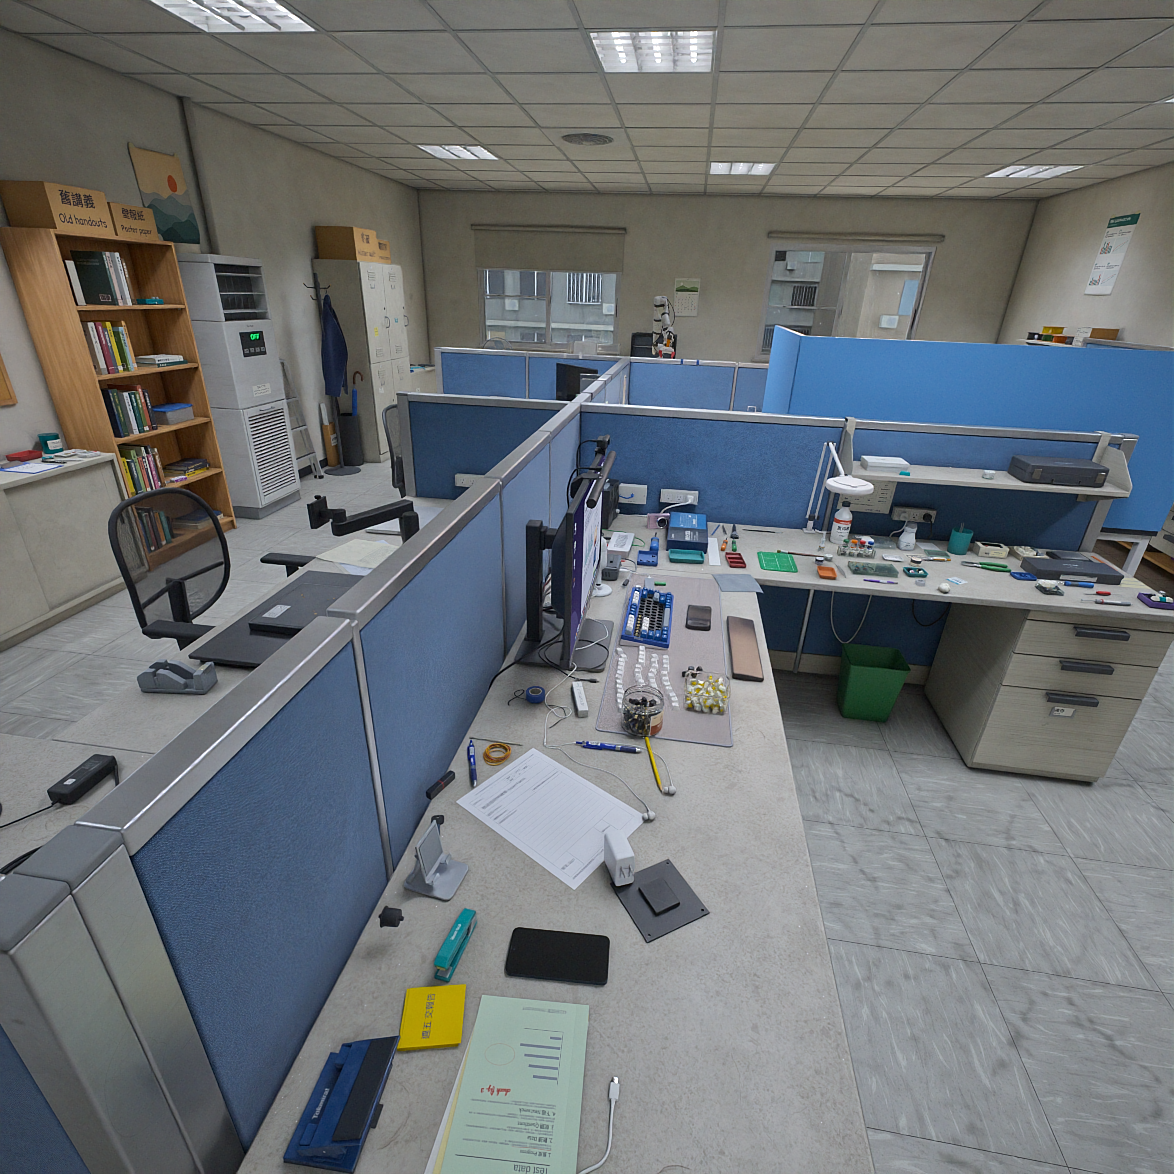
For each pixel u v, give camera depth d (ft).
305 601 5.879
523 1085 2.528
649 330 25.595
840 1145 2.395
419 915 3.202
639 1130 2.415
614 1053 2.654
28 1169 2.009
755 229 23.568
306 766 2.629
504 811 3.854
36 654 9.697
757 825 3.826
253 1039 2.447
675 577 7.126
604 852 3.511
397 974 2.926
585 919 3.213
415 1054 2.625
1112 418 8.047
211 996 2.175
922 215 22.626
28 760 4.124
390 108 13.552
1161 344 15.583
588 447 8.852
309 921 2.778
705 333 25.328
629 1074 2.585
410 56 10.435
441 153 17.931
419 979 2.908
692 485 8.859
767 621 9.573
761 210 23.287
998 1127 4.544
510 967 2.947
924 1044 5.030
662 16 8.578
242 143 15.252
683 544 7.818
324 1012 2.764
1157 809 7.501
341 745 2.908
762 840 3.721
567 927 3.169
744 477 8.701
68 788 3.783
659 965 3.007
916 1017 5.217
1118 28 8.490
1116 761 8.272
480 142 16.321
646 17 8.627
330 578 6.556
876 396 8.387
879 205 22.690
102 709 4.630
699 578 7.120
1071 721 7.449
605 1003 2.838
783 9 8.245
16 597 9.802
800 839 3.738
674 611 6.357
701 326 25.242
